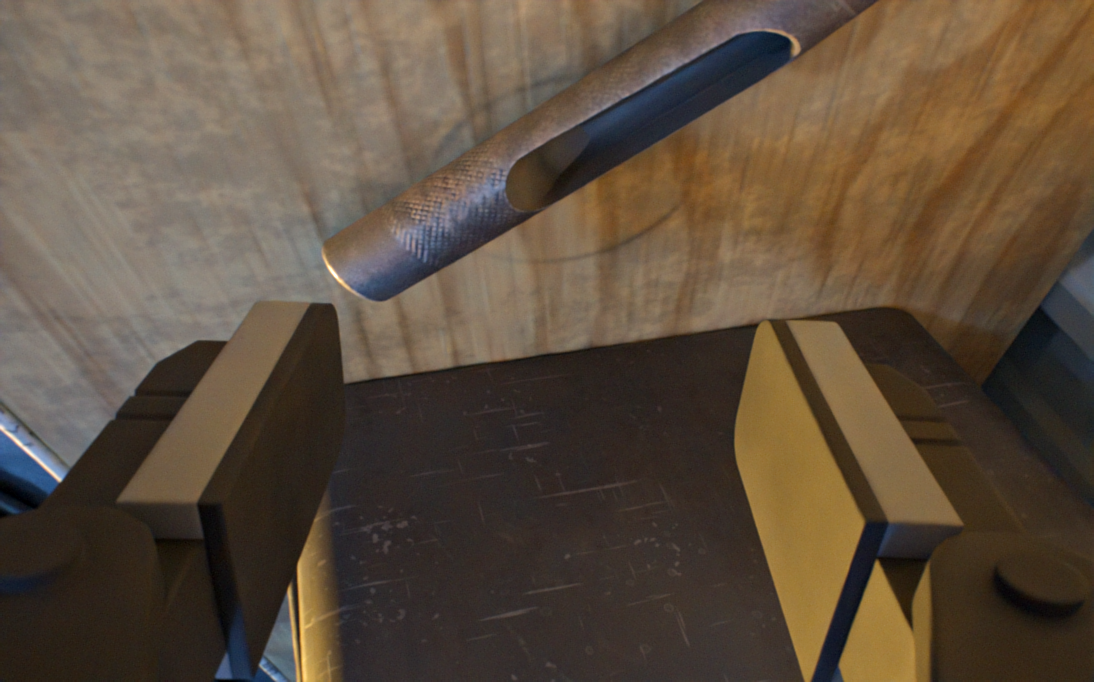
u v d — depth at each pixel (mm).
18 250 182
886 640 66
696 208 218
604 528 213
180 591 63
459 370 248
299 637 232
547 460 226
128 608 55
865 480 71
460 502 216
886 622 66
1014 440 238
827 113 202
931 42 192
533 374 247
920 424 85
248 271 201
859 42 187
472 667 188
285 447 81
